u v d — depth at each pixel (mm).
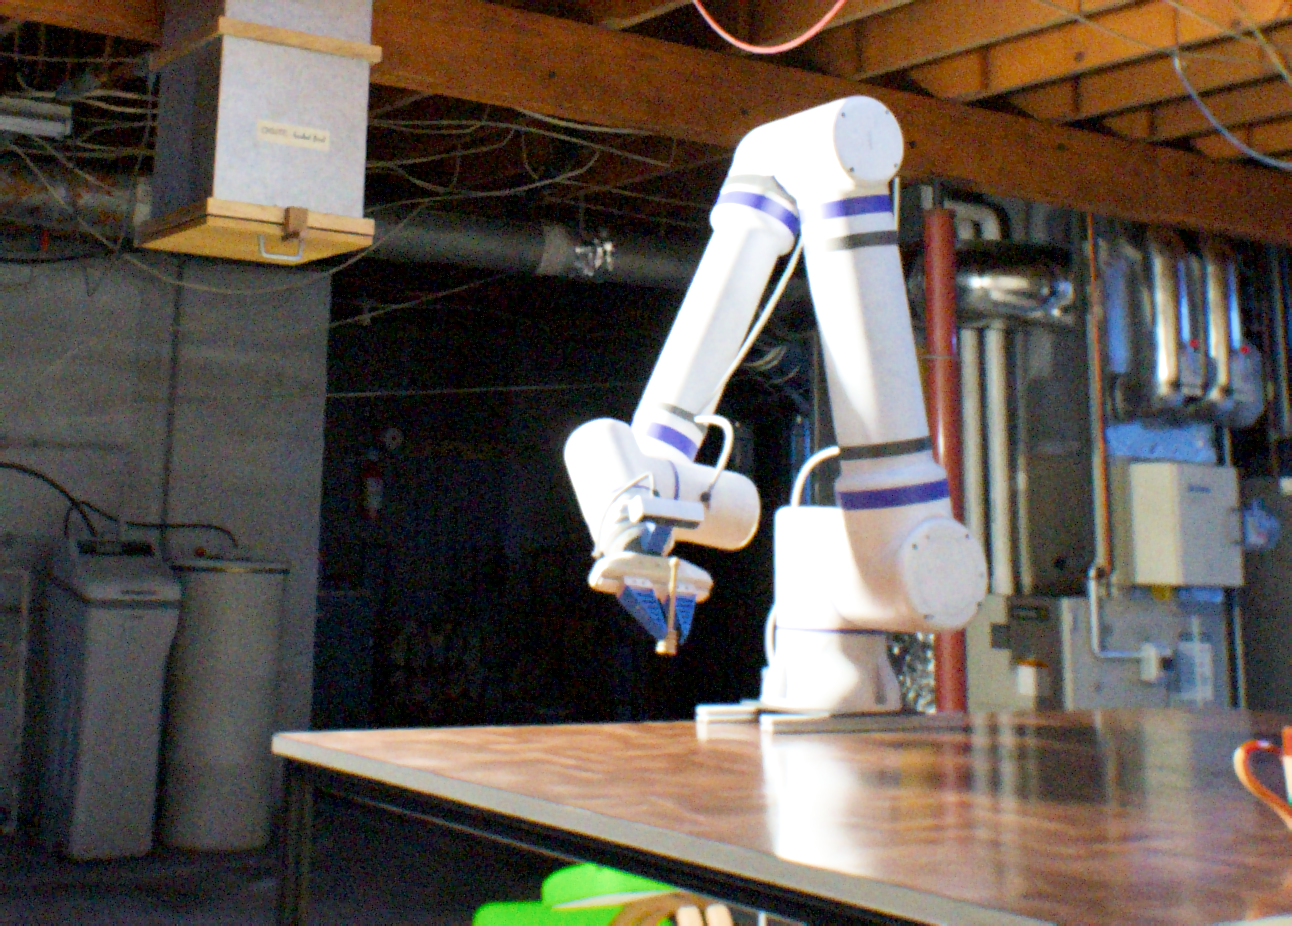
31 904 5594
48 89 5312
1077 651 5336
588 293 8384
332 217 3538
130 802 6502
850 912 1413
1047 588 5690
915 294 5793
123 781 6501
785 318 6394
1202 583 5411
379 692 9923
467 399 10864
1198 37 4429
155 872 6189
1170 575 5394
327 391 10375
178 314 7801
